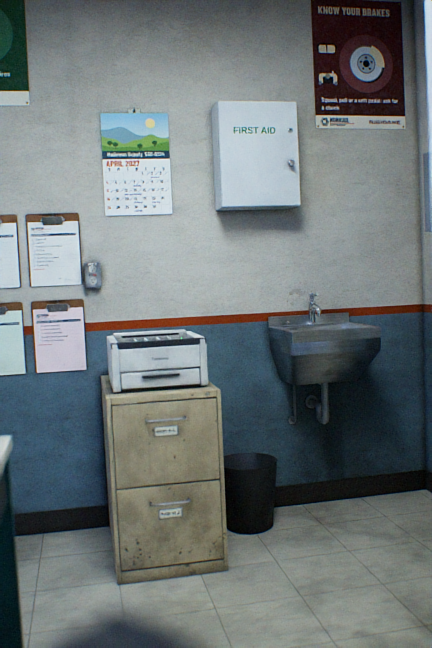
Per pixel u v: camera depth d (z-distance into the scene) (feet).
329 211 10.389
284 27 10.066
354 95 10.349
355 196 10.460
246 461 10.119
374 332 9.397
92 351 9.793
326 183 10.351
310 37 10.156
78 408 9.803
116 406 7.863
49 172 9.513
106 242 9.736
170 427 8.001
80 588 7.966
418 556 8.432
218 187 9.722
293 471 10.537
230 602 7.467
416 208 10.680
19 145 9.407
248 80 10.006
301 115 10.204
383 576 7.925
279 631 6.797
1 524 5.157
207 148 9.946
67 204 9.591
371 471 10.807
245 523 9.400
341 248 10.466
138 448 7.945
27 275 9.541
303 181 10.275
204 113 9.905
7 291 9.499
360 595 7.482
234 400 10.271
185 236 9.962
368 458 10.782
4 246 9.436
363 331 9.362
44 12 9.359
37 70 9.391
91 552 9.039
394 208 10.604
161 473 8.020
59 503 9.832
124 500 7.950
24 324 9.575
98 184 9.661
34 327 9.589
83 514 9.903
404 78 10.504
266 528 9.506
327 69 10.235
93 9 9.490
